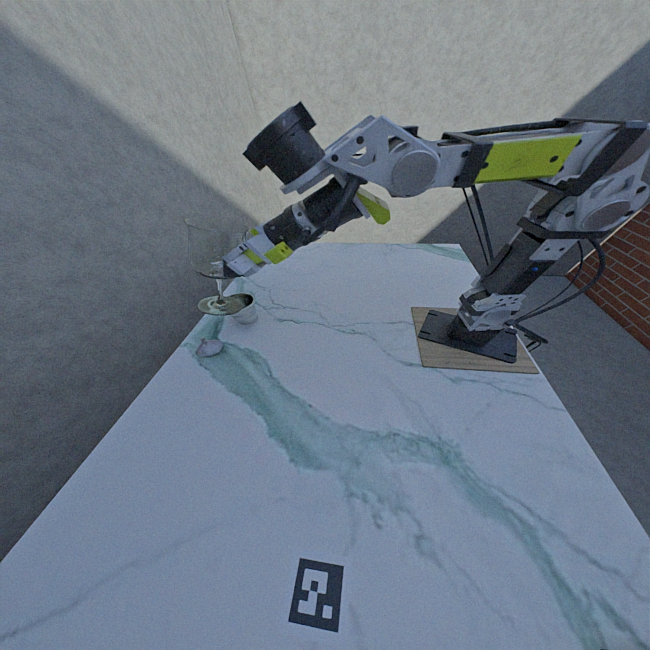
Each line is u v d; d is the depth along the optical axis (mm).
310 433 414
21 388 443
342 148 197
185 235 814
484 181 227
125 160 596
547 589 272
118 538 318
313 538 311
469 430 408
